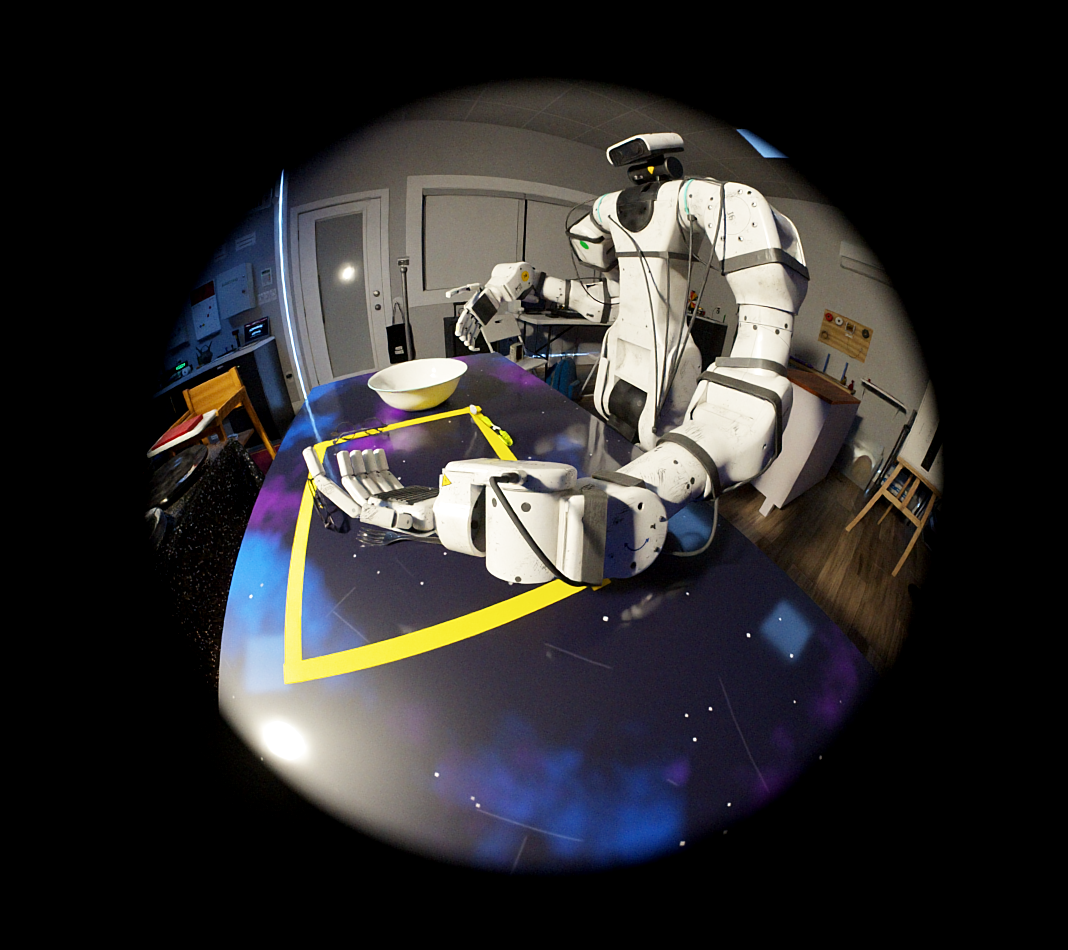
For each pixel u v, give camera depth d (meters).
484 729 0.198
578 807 0.141
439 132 1.402
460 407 0.710
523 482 0.217
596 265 0.647
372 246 1.922
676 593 0.324
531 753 0.183
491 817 0.130
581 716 0.213
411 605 0.295
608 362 0.661
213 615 0.349
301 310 1.904
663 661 0.255
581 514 0.222
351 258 1.905
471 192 1.972
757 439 0.294
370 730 0.176
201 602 0.322
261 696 0.160
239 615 0.223
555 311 2.498
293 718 0.157
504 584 0.331
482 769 0.167
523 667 0.252
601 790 0.153
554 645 0.273
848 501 1.689
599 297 0.795
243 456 0.644
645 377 0.586
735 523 1.489
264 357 1.694
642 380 0.588
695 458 0.295
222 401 0.857
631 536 0.244
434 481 0.474
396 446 0.556
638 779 0.159
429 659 0.248
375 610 0.282
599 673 0.248
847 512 1.573
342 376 2.497
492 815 0.132
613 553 0.239
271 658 0.199
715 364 0.361
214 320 1.377
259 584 0.268
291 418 2.297
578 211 2.539
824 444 1.262
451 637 0.271
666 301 0.464
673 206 0.316
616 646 0.272
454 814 0.128
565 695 0.230
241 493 0.631
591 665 0.256
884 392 1.451
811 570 1.177
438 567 0.342
